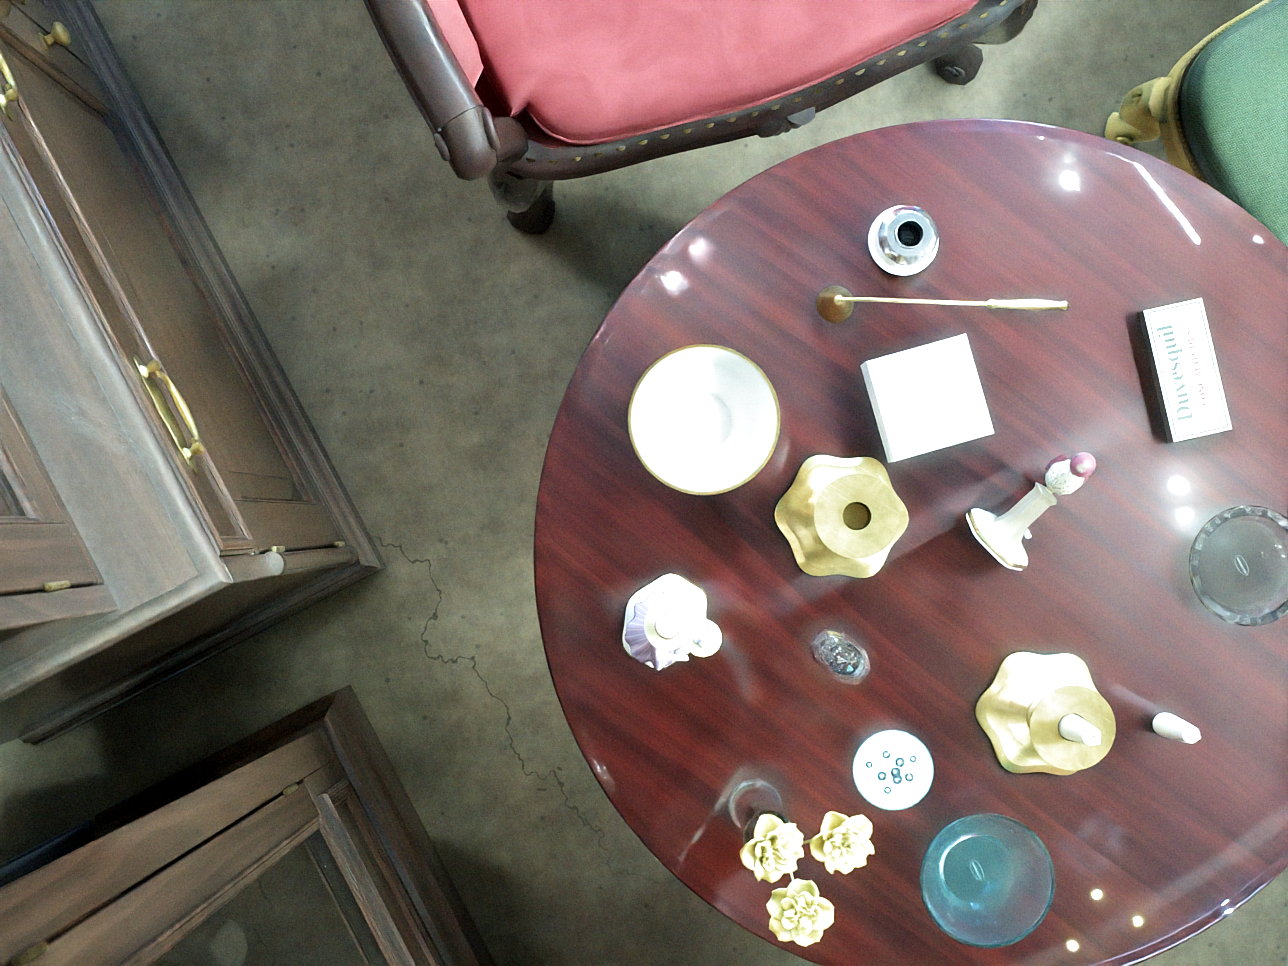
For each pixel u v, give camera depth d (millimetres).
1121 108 2410
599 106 2057
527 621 2536
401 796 2465
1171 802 1923
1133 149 1940
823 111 2548
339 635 2535
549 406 2541
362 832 2291
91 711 2467
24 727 2249
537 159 2118
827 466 1918
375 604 2536
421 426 2540
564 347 2542
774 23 2053
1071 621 1926
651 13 2050
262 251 2544
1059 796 1923
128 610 1647
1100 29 2549
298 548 2083
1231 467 1929
